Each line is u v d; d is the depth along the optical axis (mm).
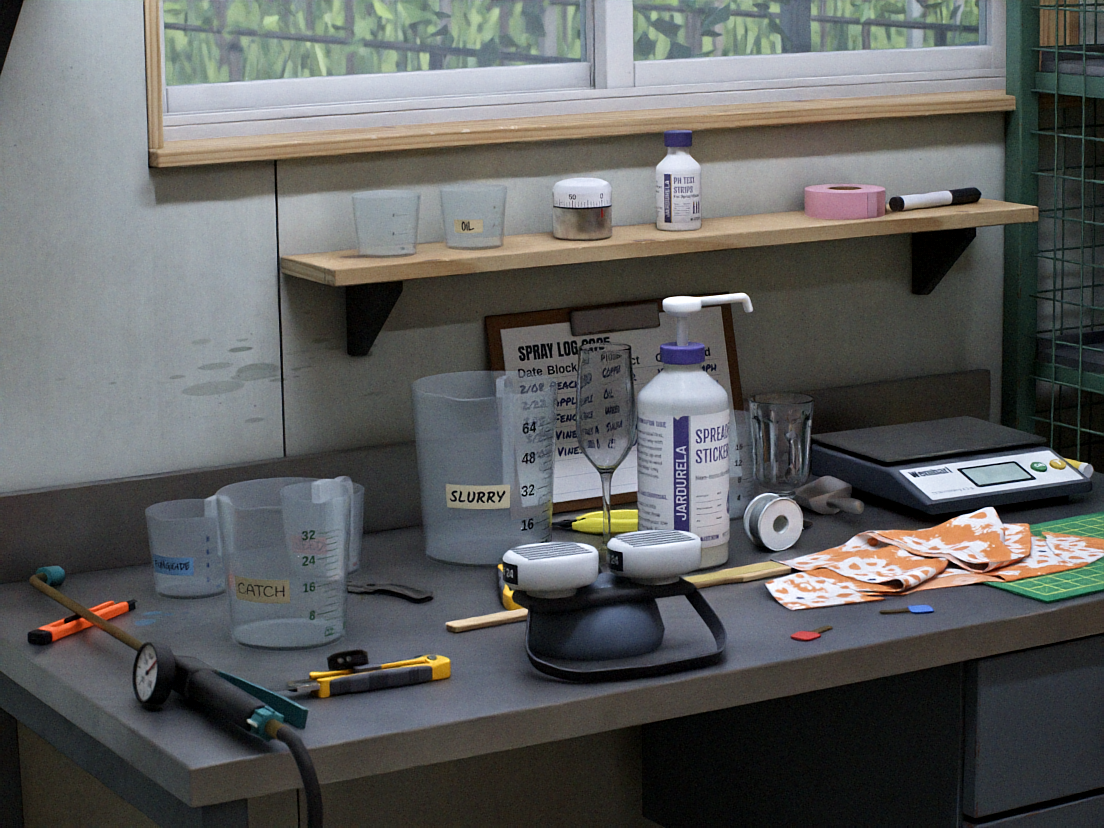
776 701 2837
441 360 2948
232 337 2822
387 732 2233
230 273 2809
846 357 3216
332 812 2969
